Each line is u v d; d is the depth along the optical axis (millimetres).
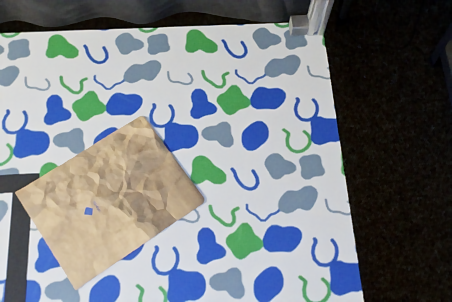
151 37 1162
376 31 2268
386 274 1906
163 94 1114
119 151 1066
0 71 1127
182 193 1037
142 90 1116
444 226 1972
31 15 1144
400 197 2009
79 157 1059
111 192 1035
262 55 1151
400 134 2101
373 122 2117
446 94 2166
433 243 1949
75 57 1142
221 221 1020
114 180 1044
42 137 1075
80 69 1131
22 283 973
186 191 1038
